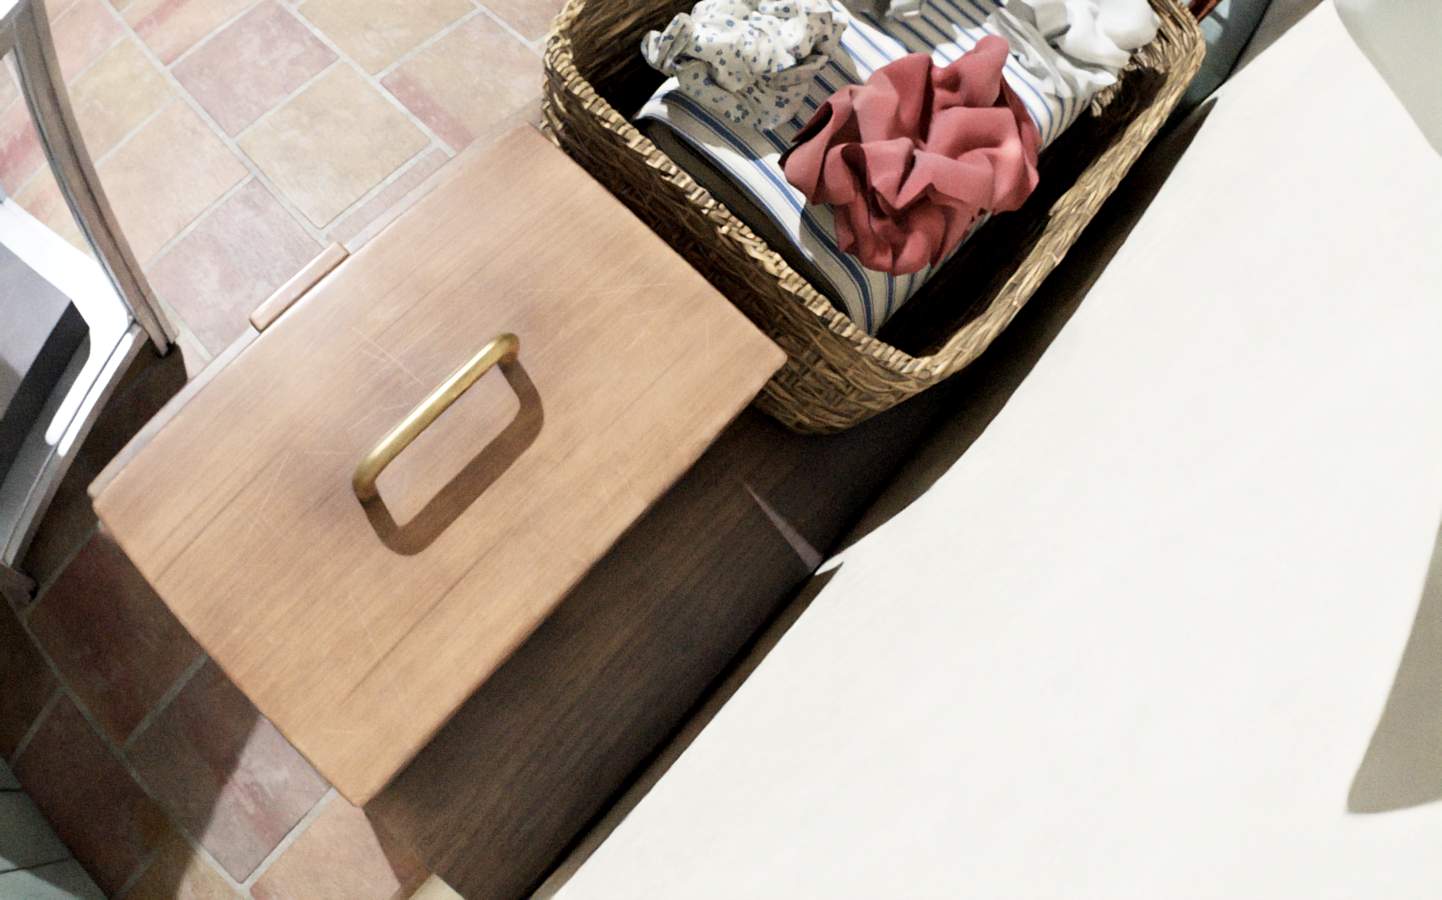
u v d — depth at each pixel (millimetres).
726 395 484
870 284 567
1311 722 130
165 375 1315
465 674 417
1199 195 505
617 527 453
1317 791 116
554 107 539
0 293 1029
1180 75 652
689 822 405
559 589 438
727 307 498
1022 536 342
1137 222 621
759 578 627
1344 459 178
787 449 656
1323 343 226
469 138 1547
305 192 1449
